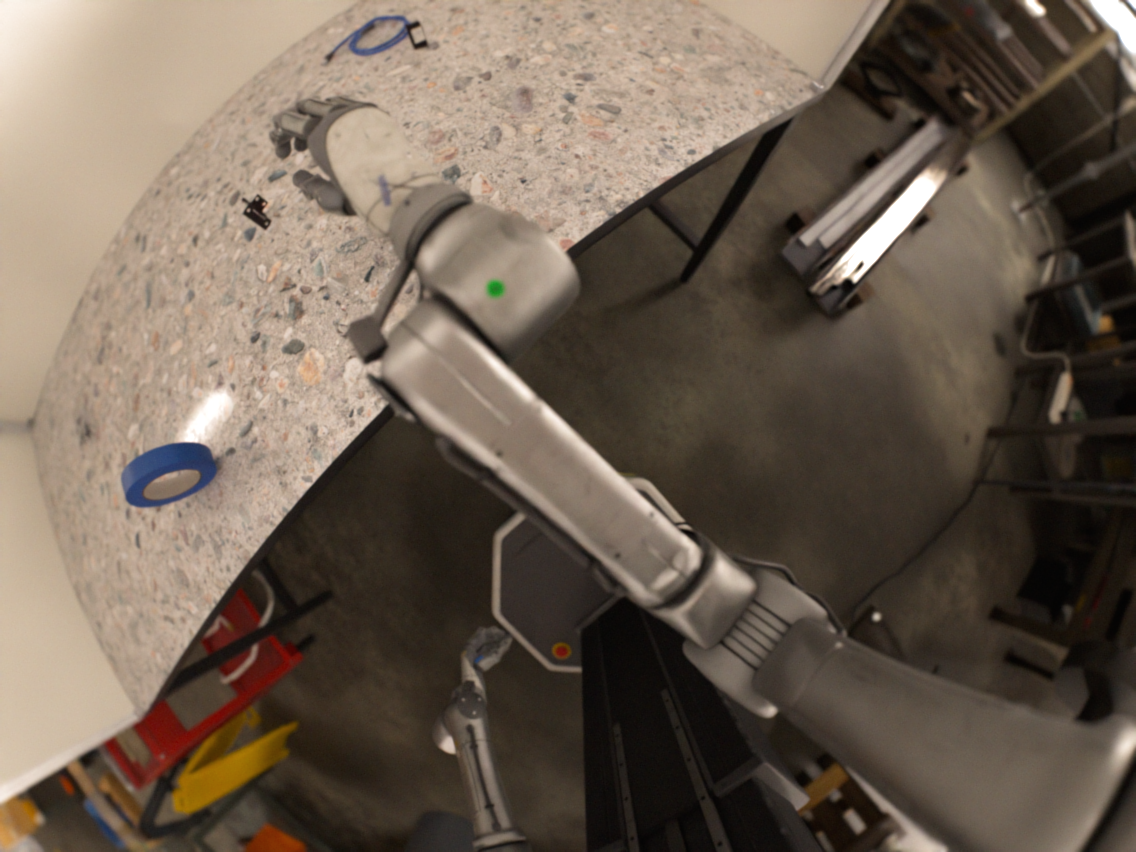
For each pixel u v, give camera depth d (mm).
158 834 719
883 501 1170
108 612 354
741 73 383
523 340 224
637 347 1190
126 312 373
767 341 1191
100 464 364
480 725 480
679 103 379
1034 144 1127
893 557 1162
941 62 1103
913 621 1151
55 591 306
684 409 1183
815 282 1069
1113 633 519
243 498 362
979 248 1213
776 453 1178
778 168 1218
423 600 1162
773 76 383
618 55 383
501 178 375
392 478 1177
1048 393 906
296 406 366
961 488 1170
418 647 1156
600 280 1199
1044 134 991
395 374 197
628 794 327
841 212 1100
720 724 346
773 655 217
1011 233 1220
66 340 374
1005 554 1156
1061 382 862
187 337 370
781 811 217
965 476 1172
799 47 352
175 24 185
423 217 203
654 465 1177
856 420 1181
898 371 1188
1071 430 722
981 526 1163
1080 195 1000
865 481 1173
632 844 255
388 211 208
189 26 208
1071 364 839
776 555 1166
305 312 370
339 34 391
